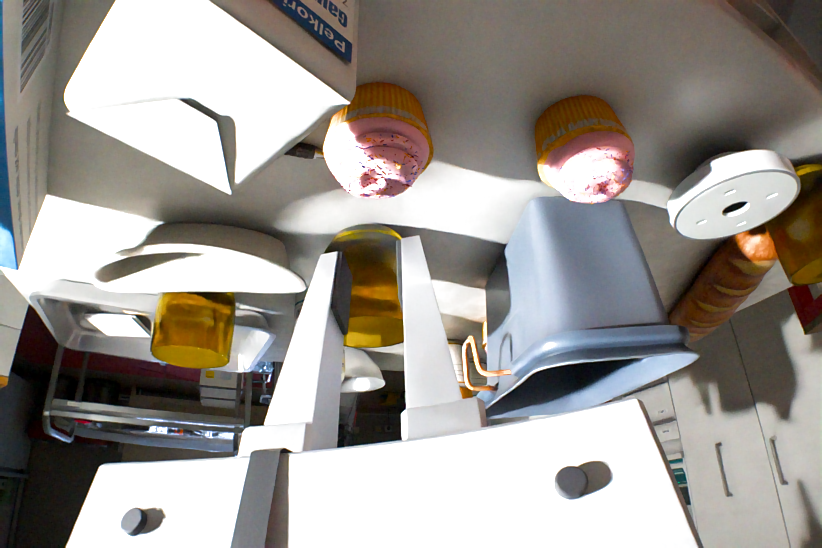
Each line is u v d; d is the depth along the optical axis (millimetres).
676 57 231
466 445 86
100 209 329
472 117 276
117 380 4014
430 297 147
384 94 240
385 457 87
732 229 330
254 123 157
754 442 1436
